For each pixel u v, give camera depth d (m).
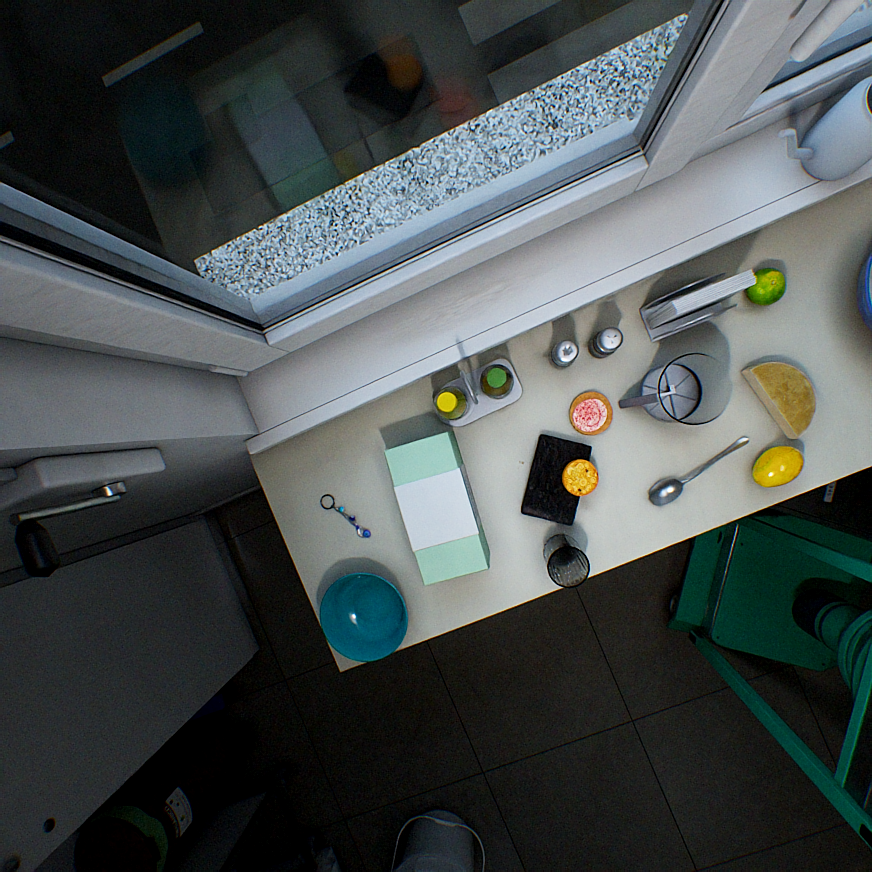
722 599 1.451
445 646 1.767
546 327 0.819
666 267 0.678
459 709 1.767
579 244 0.689
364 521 0.860
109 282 0.369
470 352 0.709
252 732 1.855
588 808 1.727
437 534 0.754
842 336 0.770
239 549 1.841
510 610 1.739
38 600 1.125
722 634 1.453
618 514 0.814
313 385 0.735
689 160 0.659
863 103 0.549
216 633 1.629
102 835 1.348
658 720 1.693
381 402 0.852
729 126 0.608
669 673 1.686
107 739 1.145
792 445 0.782
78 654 1.162
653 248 0.678
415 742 1.788
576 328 0.814
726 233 0.668
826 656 1.423
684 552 1.671
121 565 1.381
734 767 1.670
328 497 0.866
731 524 1.486
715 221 0.669
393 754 1.798
